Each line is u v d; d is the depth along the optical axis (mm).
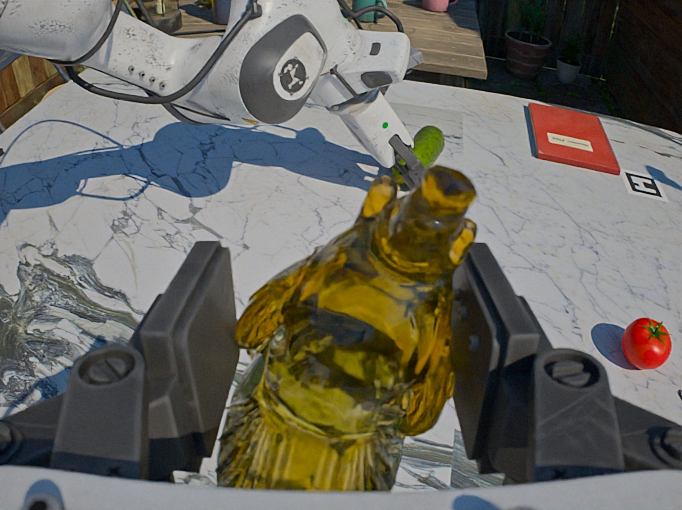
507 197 719
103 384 72
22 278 562
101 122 863
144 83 486
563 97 2829
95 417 63
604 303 566
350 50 527
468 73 1076
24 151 791
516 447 78
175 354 81
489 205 702
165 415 77
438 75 1144
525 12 2727
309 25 466
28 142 815
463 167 774
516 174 767
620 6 2755
